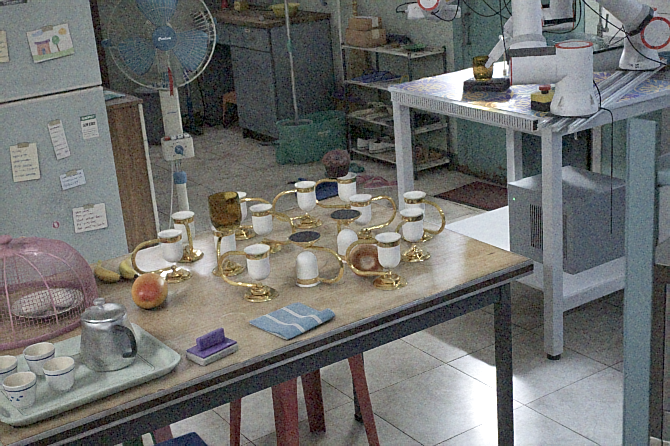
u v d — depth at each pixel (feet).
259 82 21.731
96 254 12.540
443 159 19.239
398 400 11.062
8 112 11.537
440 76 13.360
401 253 8.336
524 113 11.003
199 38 13.571
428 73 19.283
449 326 12.752
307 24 21.386
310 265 7.847
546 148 10.874
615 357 11.610
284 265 8.374
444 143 19.397
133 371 6.699
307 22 21.375
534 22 10.344
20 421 6.057
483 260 8.125
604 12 15.264
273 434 10.589
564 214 11.889
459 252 8.337
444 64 18.664
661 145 12.023
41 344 6.816
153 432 8.287
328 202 9.915
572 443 9.971
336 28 21.567
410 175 13.334
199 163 21.365
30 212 11.950
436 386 11.295
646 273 2.786
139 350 7.001
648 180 2.699
